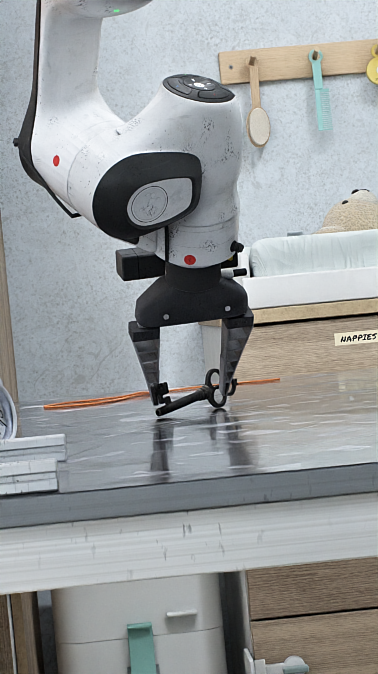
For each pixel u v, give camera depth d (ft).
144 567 3.766
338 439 4.398
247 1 10.501
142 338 5.831
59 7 5.076
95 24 5.321
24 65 10.422
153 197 5.282
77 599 9.240
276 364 8.919
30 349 10.453
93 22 5.303
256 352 8.912
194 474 3.848
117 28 10.454
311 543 3.782
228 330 5.914
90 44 5.369
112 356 10.485
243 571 9.039
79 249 10.462
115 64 10.457
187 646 9.280
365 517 3.787
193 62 10.486
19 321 10.446
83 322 10.470
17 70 10.420
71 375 10.471
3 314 9.228
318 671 8.960
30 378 10.456
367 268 8.976
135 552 3.764
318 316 8.903
